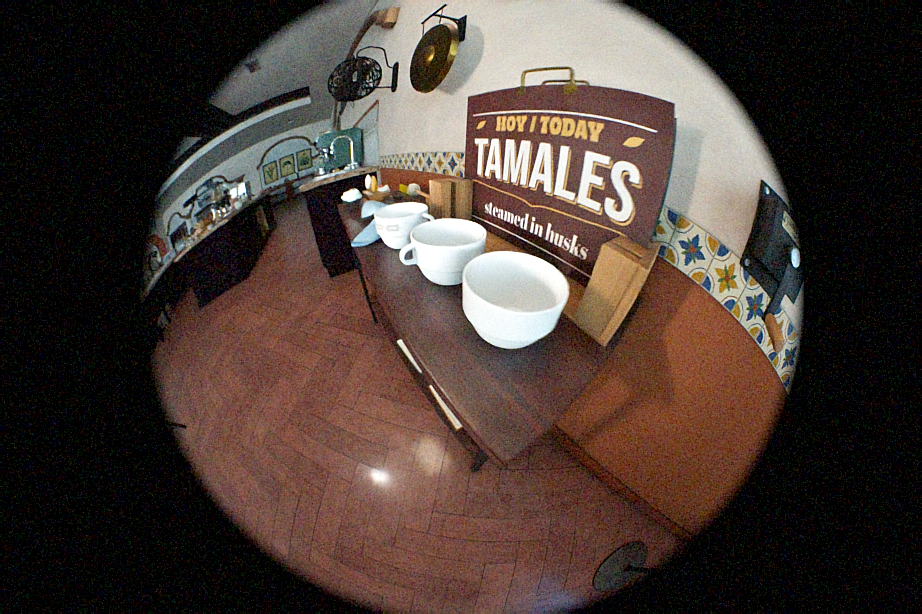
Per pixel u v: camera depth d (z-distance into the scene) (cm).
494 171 41.8
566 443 73.3
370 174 144.2
